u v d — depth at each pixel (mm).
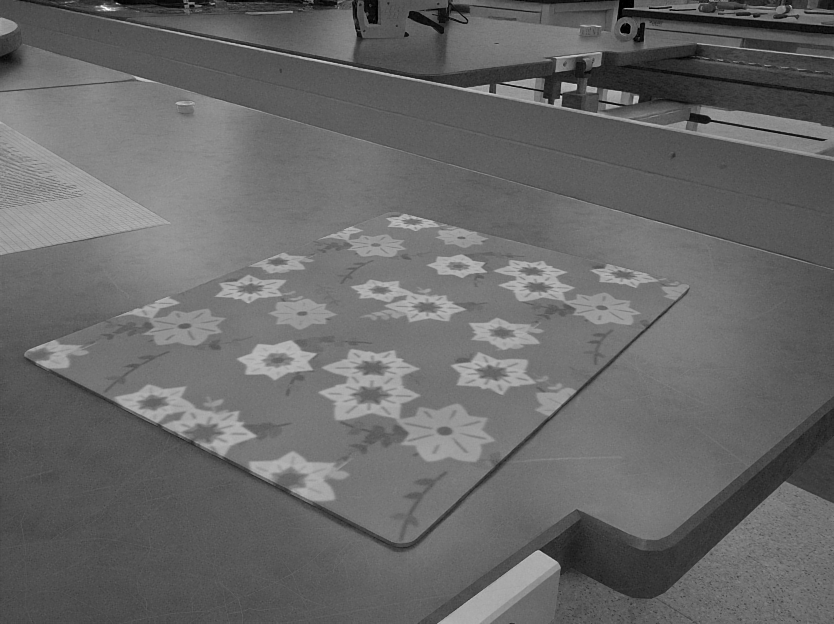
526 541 314
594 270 573
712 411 407
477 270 566
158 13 2227
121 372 420
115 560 298
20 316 481
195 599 282
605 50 1782
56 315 484
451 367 436
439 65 1498
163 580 290
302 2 2647
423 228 645
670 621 1349
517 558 308
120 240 604
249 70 1710
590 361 447
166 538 310
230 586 288
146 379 414
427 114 1372
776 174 982
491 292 531
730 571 1462
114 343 449
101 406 394
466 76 1452
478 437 375
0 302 498
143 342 452
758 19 2903
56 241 597
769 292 551
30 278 533
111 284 529
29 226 624
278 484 339
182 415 385
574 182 1195
